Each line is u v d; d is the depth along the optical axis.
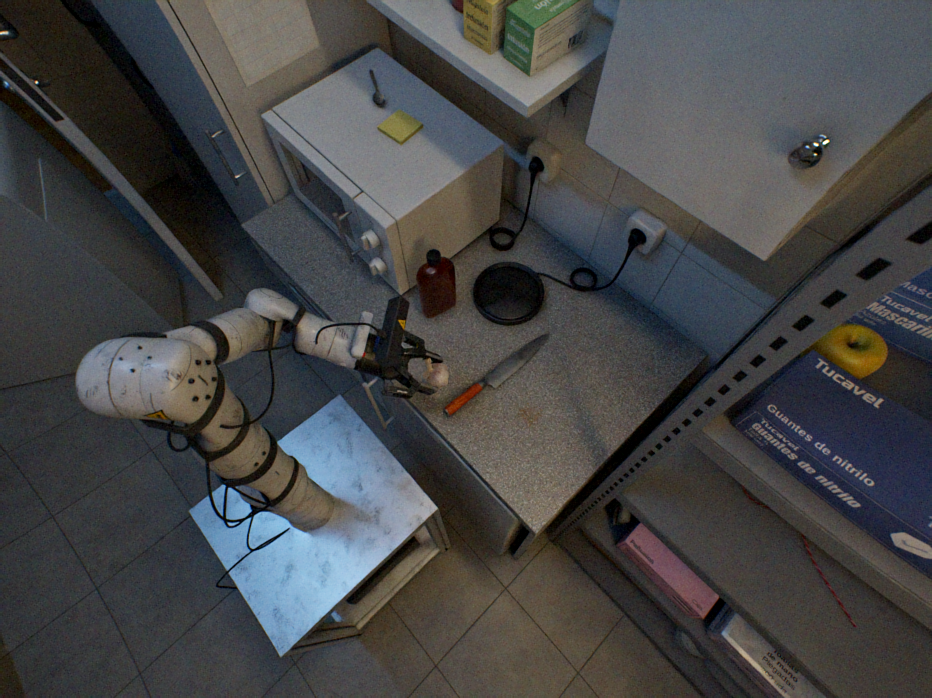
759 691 1.277
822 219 0.851
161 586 1.866
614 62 0.768
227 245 2.539
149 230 2.583
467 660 1.743
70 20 2.193
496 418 1.161
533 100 0.831
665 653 1.663
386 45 1.403
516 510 1.071
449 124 1.199
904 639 0.967
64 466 2.066
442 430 1.150
